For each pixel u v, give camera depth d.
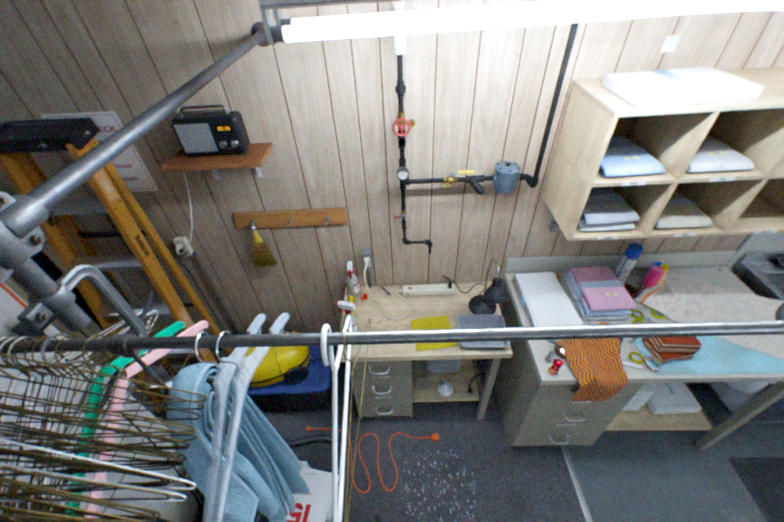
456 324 1.850
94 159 0.527
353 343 0.515
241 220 1.771
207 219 1.790
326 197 1.698
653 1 0.659
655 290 1.815
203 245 1.906
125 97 1.396
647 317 1.701
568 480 2.002
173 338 0.529
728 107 1.075
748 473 1.980
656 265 1.758
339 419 2.331
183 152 1.488
